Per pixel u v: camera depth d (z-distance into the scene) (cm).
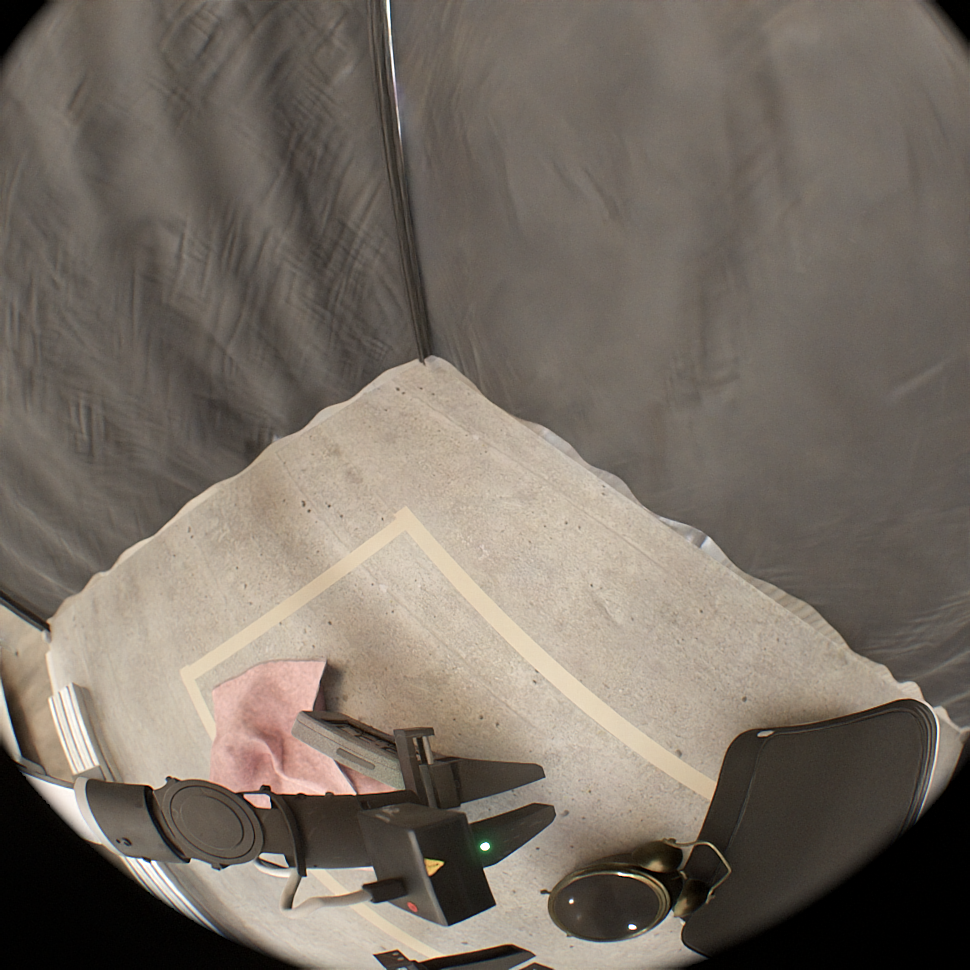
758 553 33.6
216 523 44.0
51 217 15.4
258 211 36.3
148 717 20.4
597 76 21.7
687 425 33.8
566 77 23.4
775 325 22.5
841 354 19.7
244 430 49.4
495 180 35.3
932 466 14.5
